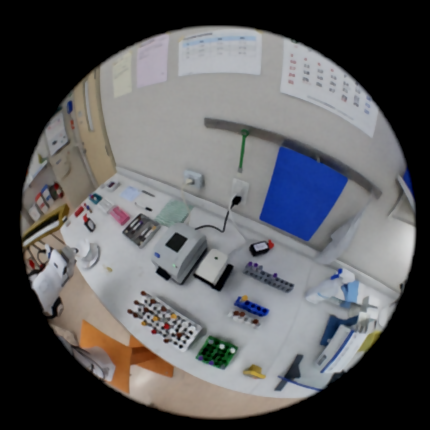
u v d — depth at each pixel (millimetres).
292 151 377
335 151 332
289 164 410
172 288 569
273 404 511
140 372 756
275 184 485
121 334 991
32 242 722
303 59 168
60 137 944
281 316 500
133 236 705
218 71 315
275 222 598
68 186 1470
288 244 681
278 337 445
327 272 606
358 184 342
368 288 508
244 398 634
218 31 165
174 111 503
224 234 736
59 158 1076
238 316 439
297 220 532
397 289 359
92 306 1099
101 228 728
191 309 521
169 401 555
